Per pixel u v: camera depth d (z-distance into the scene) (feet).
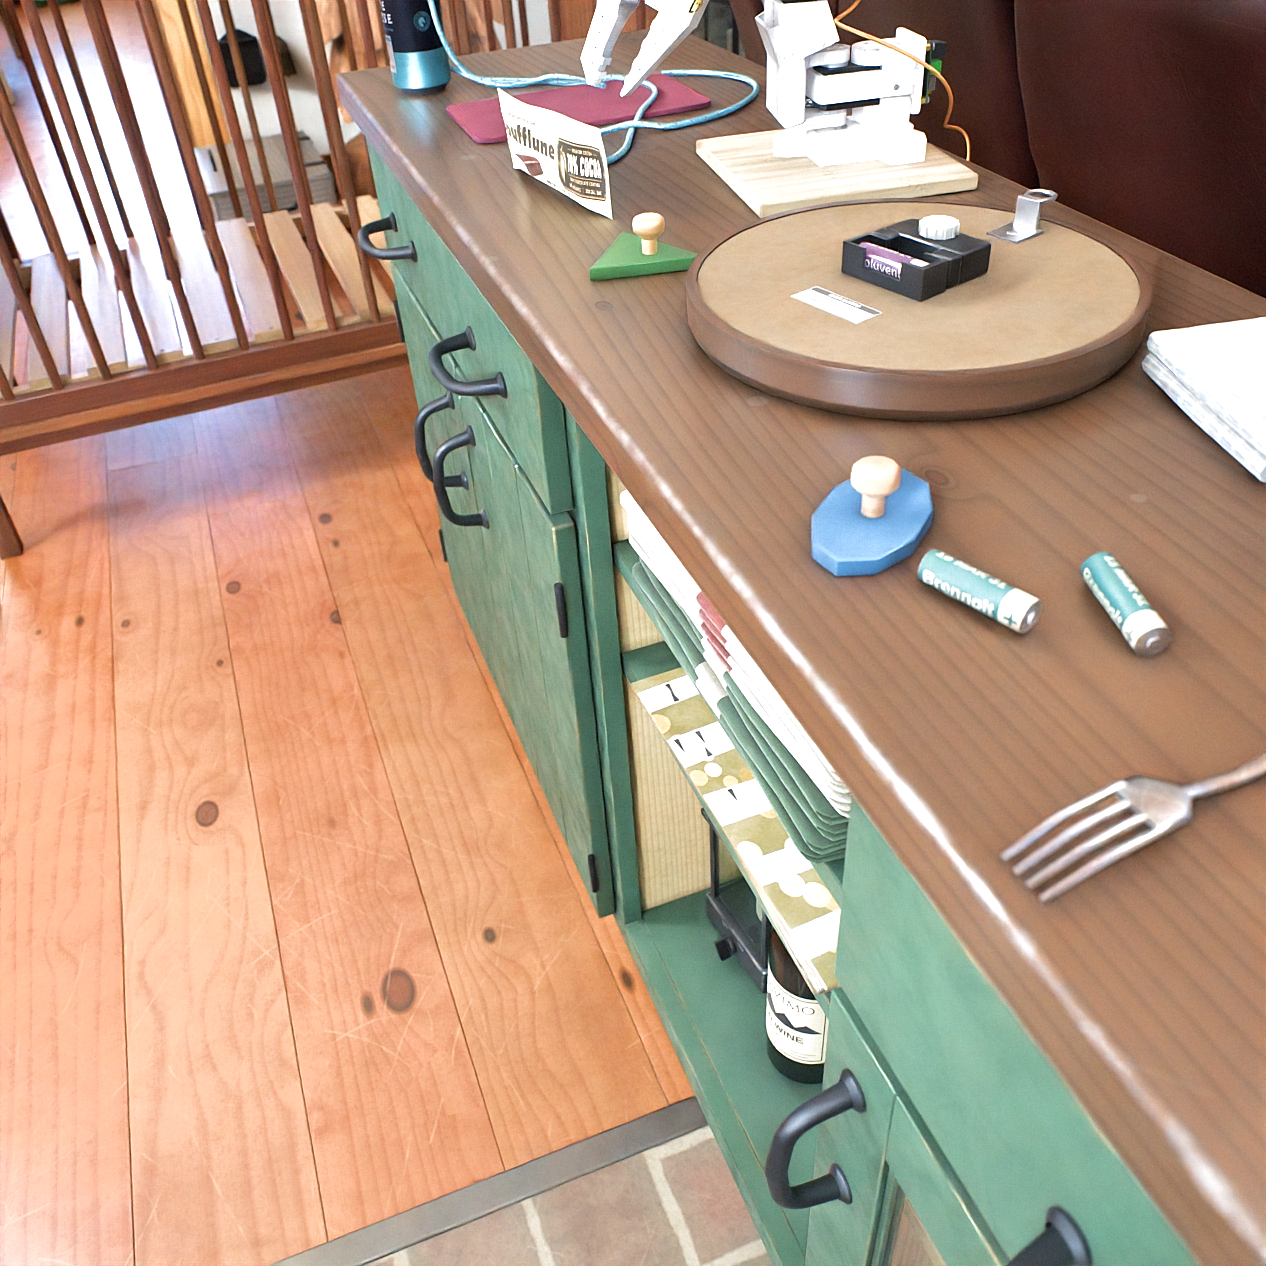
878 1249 1.932
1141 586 1.479
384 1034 3.818
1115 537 1.567
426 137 3.293
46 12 19.644
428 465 3.861
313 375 6.201
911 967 1.443
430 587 5.794
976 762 1.252
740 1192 3.142
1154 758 1.242
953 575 1.452
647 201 2.754
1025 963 1.070
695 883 3.795
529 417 2.707
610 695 3.101
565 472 2.724
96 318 6.315
